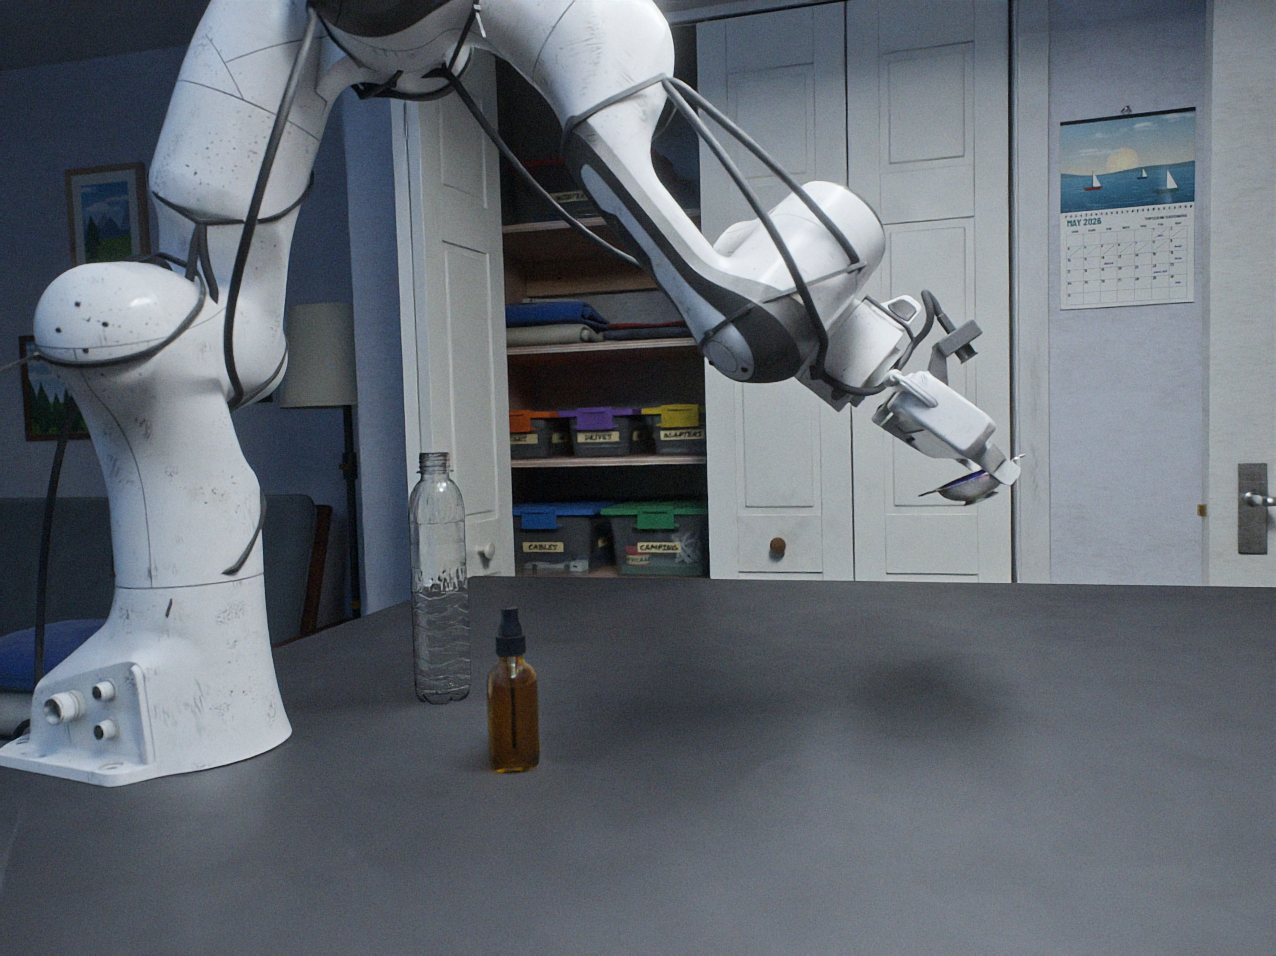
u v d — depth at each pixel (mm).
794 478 1962
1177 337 1734
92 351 655
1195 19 1700
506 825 612
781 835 585
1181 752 712
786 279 702
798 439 1955
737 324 697
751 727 795
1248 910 487
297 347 2339
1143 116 1724
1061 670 948
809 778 677
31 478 3329
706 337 714
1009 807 619
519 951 464
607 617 1279
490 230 2082
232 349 709
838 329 804
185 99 721
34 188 3254
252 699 770
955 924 478
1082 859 545
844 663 998
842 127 1897
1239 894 503
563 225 2295
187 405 711
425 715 857
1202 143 1707
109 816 651
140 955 474
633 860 557
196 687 740
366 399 2164
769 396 1965
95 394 675
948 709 830
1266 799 624
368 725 833
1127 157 1735
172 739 728
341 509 3025
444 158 1926
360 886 536
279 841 600
